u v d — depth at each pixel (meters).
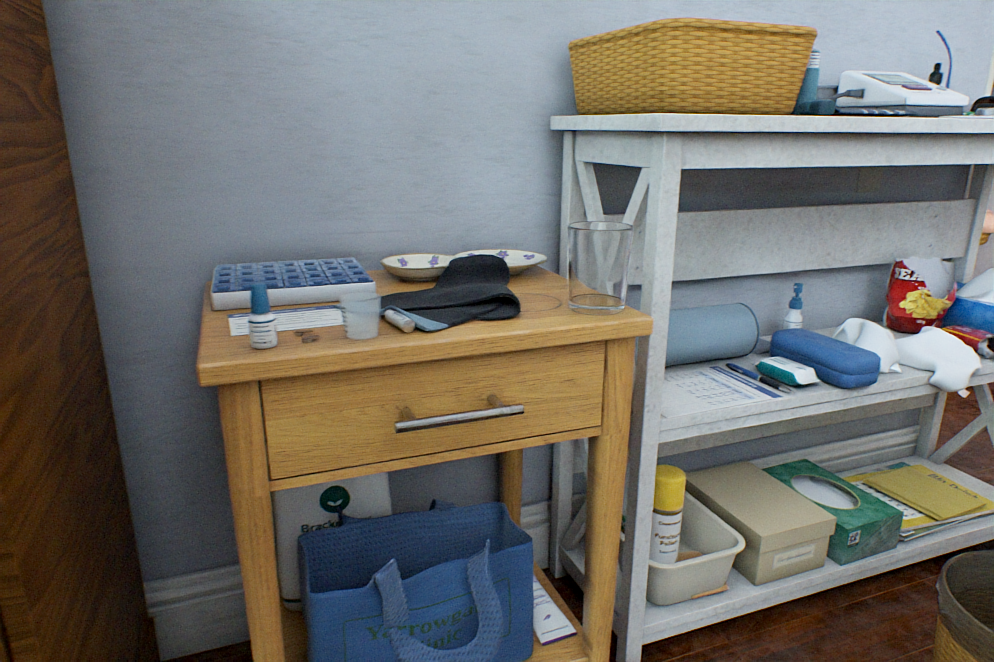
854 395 1.074
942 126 0.950
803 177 1.292
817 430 1.500
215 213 0.936
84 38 0.829
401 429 0.667
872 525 1.198
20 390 0.568
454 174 1.043
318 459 0.691
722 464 1.423
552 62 1.051
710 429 0.985
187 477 1.022
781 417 1.032
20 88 0.661
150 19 0.848
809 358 1.101
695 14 1.117
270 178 0.949
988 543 1.392
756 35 0.811
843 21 1.228
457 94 1.012
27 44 0.703
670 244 0.865
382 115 0.981
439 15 0.972
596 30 1.063
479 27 0.997
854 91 1.102
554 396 0.774
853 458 1.544
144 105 0.871
